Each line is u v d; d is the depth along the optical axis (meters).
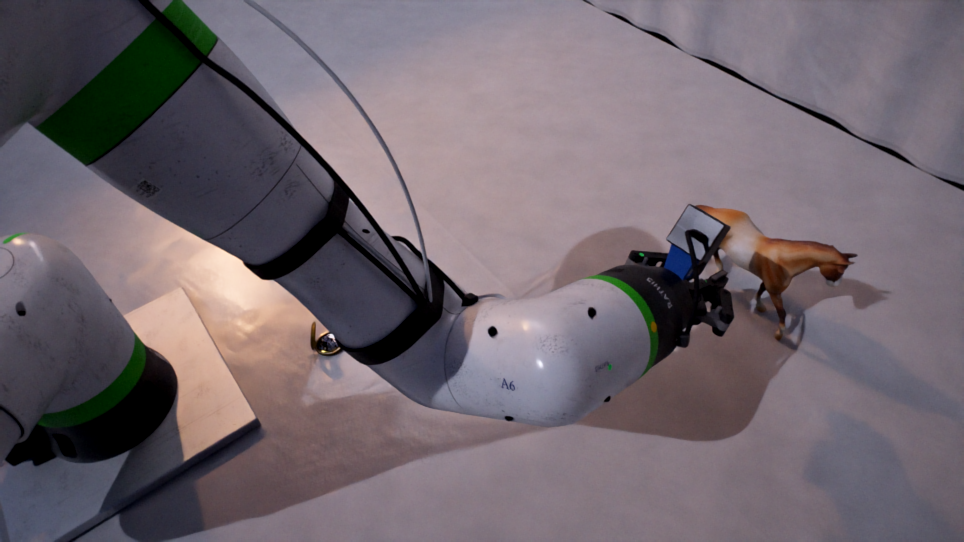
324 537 0.708
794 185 1.033
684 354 0.836
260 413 0.815
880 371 0.803
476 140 1.160
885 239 0.946
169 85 0.403
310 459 0.770
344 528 0.713
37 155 1.208
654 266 0.670
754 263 0.799
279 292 0.948
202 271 0.985
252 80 0.458
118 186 0.438
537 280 0.933
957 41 0.923
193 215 0.450
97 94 0.387
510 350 0.508
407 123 1.207
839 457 0.733
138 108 0.398
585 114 1.192
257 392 0.836
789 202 1.008
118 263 1.007
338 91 1.292
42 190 1.138
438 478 0.744
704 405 0.786
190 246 1.023
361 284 0.522
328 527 0.715
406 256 0.558
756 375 0.809
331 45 1.415
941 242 0.936
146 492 0.750
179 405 0.812
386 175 1.110
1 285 0.623
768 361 0.821
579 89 1.247
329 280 0.511
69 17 0.366
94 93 0.387
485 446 0.767
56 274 0.655
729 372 0.814
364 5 1.529
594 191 1.052
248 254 0.486
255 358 0.872
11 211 1.105
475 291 0.927
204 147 0.423
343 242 0.508
